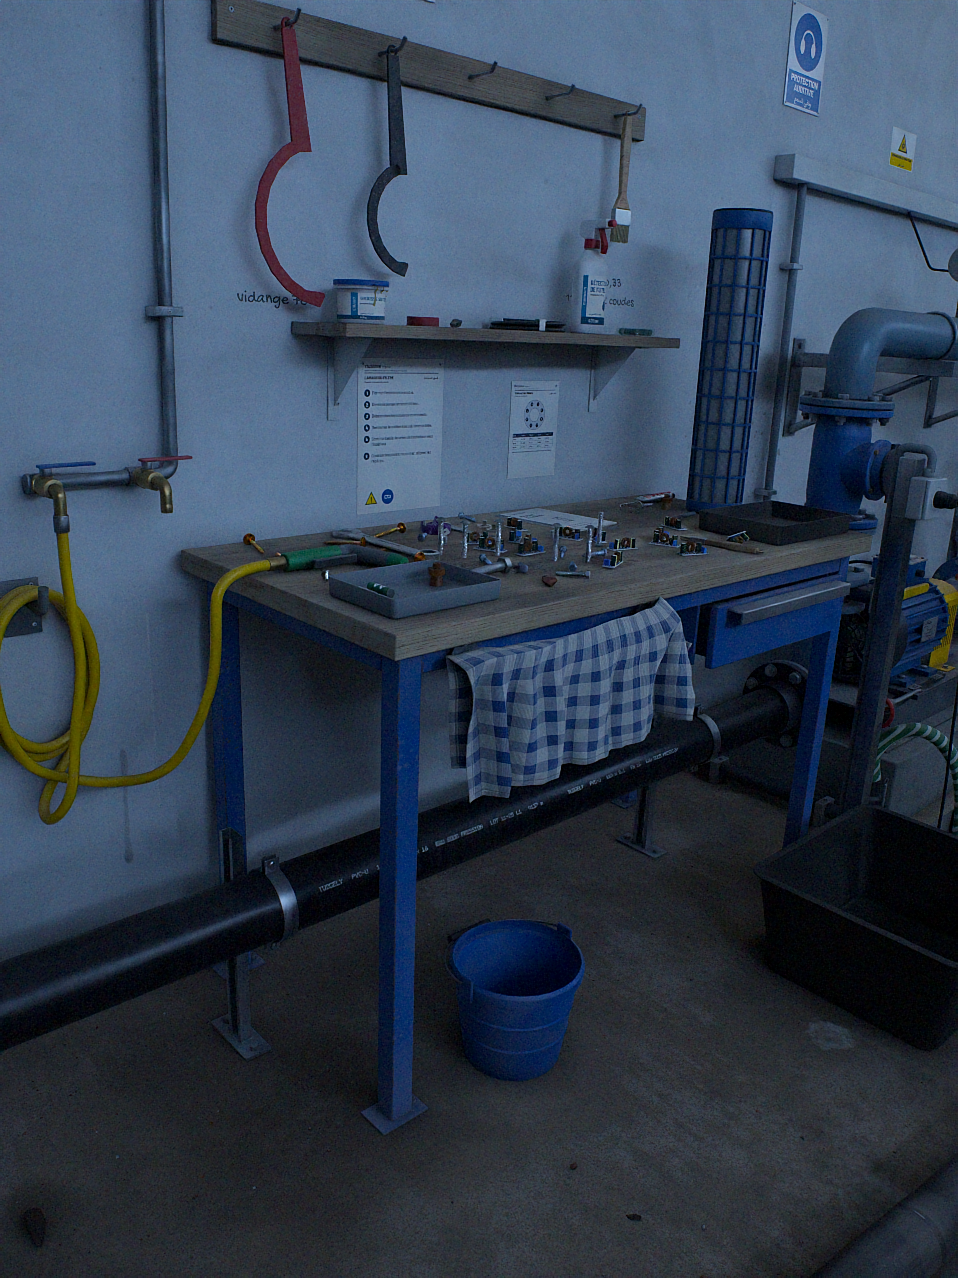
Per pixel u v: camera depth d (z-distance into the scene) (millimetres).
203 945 1415
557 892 2234
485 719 1367
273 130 1638
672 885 2281
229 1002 1713
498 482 2182
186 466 1684
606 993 1893
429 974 1928
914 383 2612
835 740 2632
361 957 1970
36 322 1464
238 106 1588
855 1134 1563
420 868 1678
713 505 2231
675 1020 1823
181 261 1590
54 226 1447
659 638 1552
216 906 1448
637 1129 1562
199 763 1843
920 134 3039
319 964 1942
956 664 2984
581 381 2281
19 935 1680
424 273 1915
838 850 2144
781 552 1879
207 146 1571
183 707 1792
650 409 2471
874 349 2287
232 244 1641
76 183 1452
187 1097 1585
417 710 1371
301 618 1435
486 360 2075
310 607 1412
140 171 1510
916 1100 1639
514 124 1972
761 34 2414
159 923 1395
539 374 2187
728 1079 1677
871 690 2260
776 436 2812
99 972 1317
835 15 2600
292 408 1794
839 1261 1241
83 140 1443
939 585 2919
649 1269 1317
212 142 1574
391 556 1583
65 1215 1354
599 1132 1553
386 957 1477
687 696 1610
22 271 1433
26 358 1467
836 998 1868
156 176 1503
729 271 2097
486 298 2034
